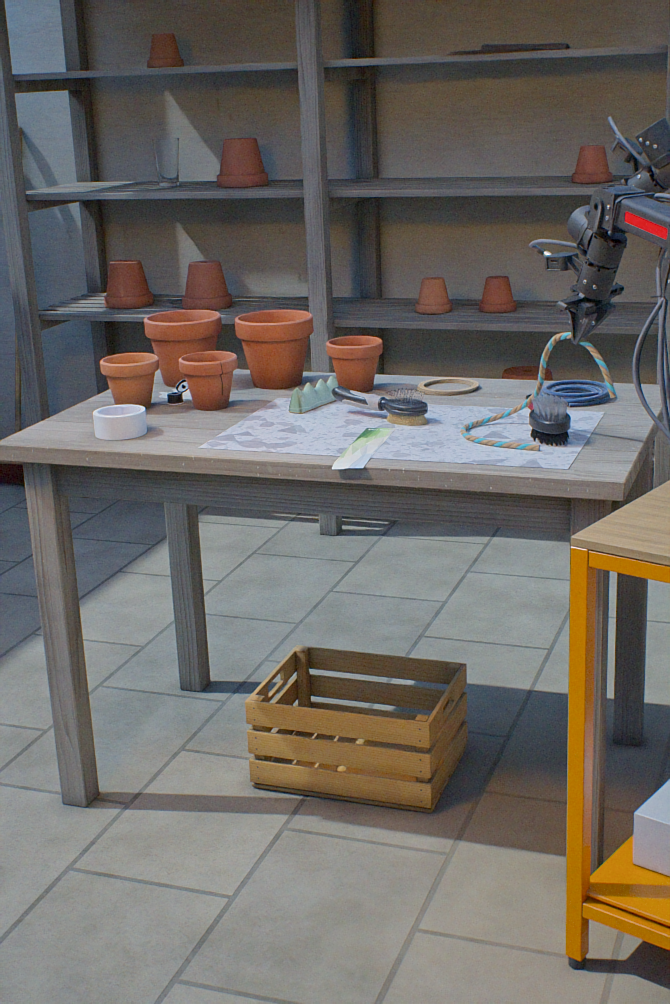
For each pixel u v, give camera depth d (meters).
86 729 2.833
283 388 2.950
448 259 4.609
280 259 4.814
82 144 4.866
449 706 2.867
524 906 2.462
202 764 3.016
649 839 2.274
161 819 2.800
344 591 3.973
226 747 3.087
